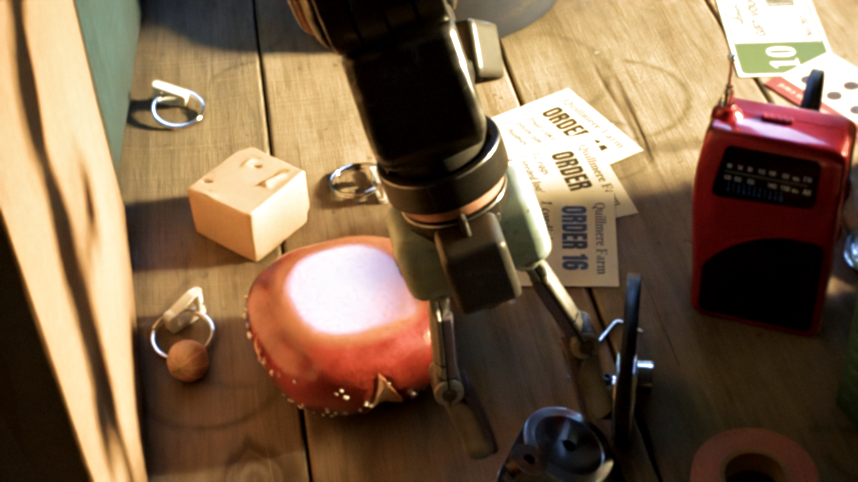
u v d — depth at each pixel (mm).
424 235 483
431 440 614
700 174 611
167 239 732
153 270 713
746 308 651
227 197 707
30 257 397
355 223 734
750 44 846
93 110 651
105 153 676
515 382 639
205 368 643
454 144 453
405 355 593
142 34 896
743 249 630
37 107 456
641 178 750
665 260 698
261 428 624
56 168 486
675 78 823
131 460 550
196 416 632
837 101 795
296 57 864
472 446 551
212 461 611
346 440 617
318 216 740
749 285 642
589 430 594
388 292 614
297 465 606
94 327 510
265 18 903
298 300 611
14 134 402
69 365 432
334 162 777
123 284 648
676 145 772
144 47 883
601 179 750
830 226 602
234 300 692
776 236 616
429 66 442
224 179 719
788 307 641
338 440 617
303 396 597
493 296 472
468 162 507
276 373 600
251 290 628
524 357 651
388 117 445
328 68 852
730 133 592
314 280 621
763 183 601
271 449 614
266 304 613
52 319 415
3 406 418
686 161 760
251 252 711
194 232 735
